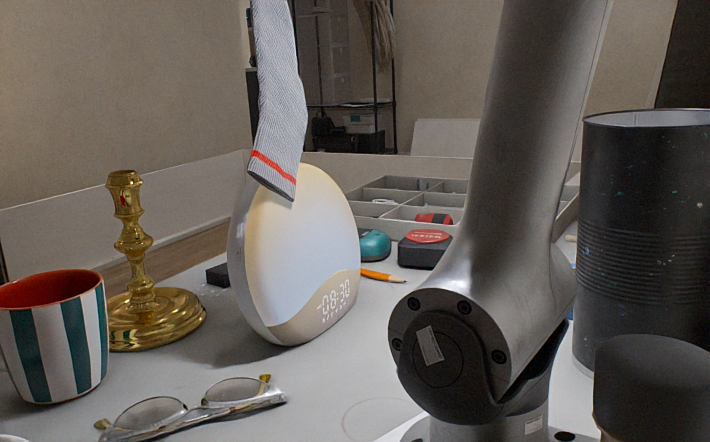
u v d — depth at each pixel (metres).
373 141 5.084
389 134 5.323
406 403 0.462
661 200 0.415
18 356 0.471
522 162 0.281
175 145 3.729
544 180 0.284
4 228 2.676
